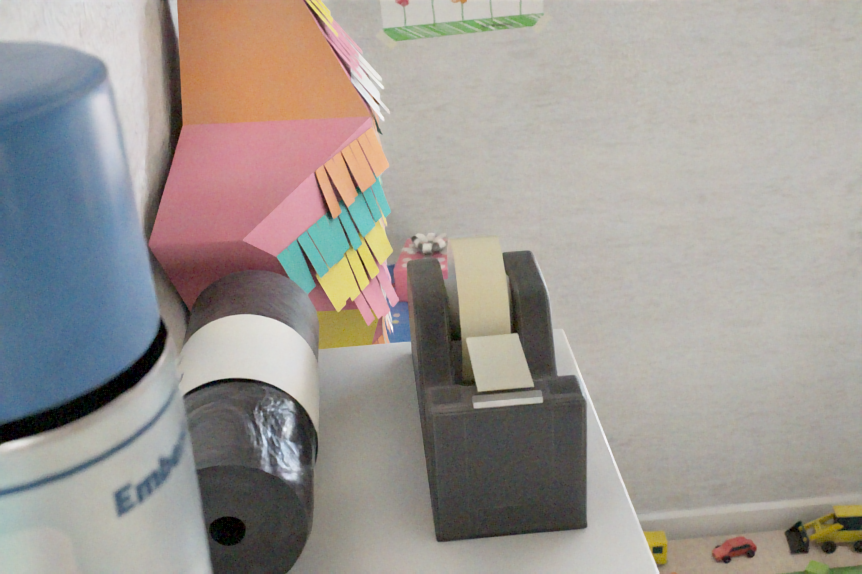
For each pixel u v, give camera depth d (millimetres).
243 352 428
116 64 507
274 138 601
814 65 2236
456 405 390
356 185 607
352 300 591
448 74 2188
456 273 452
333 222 579
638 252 2375
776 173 2324
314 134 605
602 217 2336
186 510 203
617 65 2206
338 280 579
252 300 471
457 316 463
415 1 2124
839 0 2186
